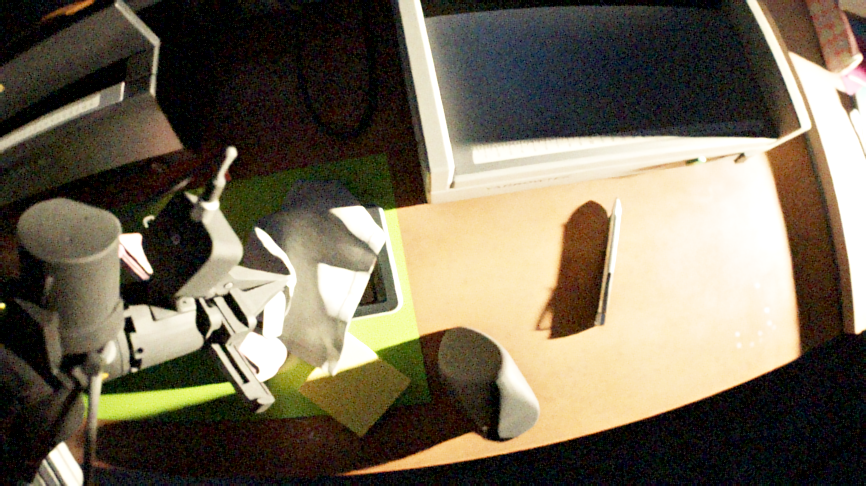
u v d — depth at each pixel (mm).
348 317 417
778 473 1243
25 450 136
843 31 413
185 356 434
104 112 358
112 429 418
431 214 460
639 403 431
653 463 1271
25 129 349
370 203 438
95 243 183
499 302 447
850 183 440
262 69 485
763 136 385
